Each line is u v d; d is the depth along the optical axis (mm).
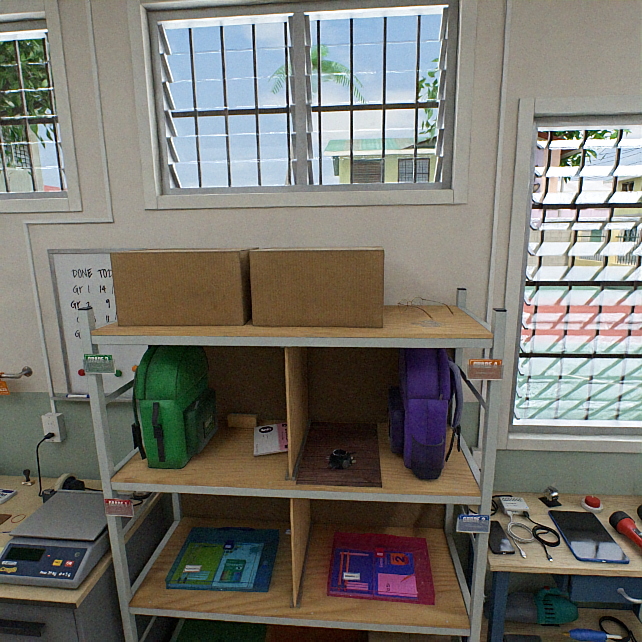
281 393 1636
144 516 1577
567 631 1622
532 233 16008
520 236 1467
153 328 1195
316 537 1663
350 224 1518
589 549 1350
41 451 1829
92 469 1826
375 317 1160
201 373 1452
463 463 1331
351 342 1116
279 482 1241
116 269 1190
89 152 1541
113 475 1285
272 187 1557
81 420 1779
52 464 1838
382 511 1708
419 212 1490
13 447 1837
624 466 1623
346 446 1442
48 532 1327
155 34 1480
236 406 1664
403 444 1323
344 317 1171
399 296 1558
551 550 1364
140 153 1515
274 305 1188
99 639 1329
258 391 1642
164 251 1177
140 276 1192
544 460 1645
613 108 1359
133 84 1479
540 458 1644
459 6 1377
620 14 1313
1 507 1612
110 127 1516
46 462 1838
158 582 1450
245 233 1556
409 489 1199
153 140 1524
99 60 1471
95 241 1610
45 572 1240
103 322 1664
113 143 1527
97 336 1174
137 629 1560
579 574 1292
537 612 1621
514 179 1430
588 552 1337
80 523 1369
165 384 1260
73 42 1466
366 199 1484
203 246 1579
